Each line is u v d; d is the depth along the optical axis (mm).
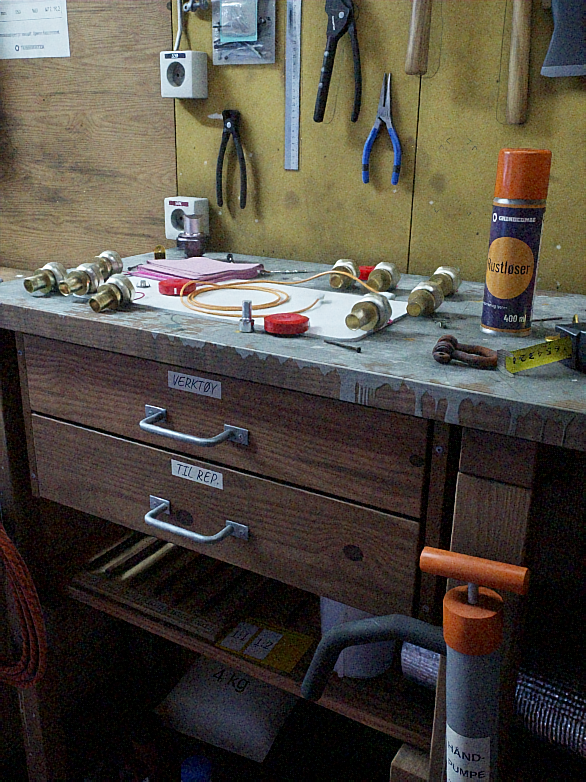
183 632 1080
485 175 1112
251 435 854
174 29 1311
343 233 1255
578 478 1121
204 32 1283
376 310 851
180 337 852
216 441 841
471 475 722
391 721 926
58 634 1169
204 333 863
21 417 1091
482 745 739
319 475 821
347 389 759
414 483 764
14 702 1499
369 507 804
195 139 1351
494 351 776
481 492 721
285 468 842
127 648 1846
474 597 712
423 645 750
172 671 1771
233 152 1319
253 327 870
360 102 1150
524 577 675
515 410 676
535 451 681
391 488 779
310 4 1175
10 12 1487
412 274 1213
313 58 1197
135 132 1415
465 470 722
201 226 1262
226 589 1152
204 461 905
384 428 764
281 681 1000
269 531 880
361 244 1244
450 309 990
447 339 786
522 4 1007
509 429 684
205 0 1253
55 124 1510
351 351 805
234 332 869
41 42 1468
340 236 1259
